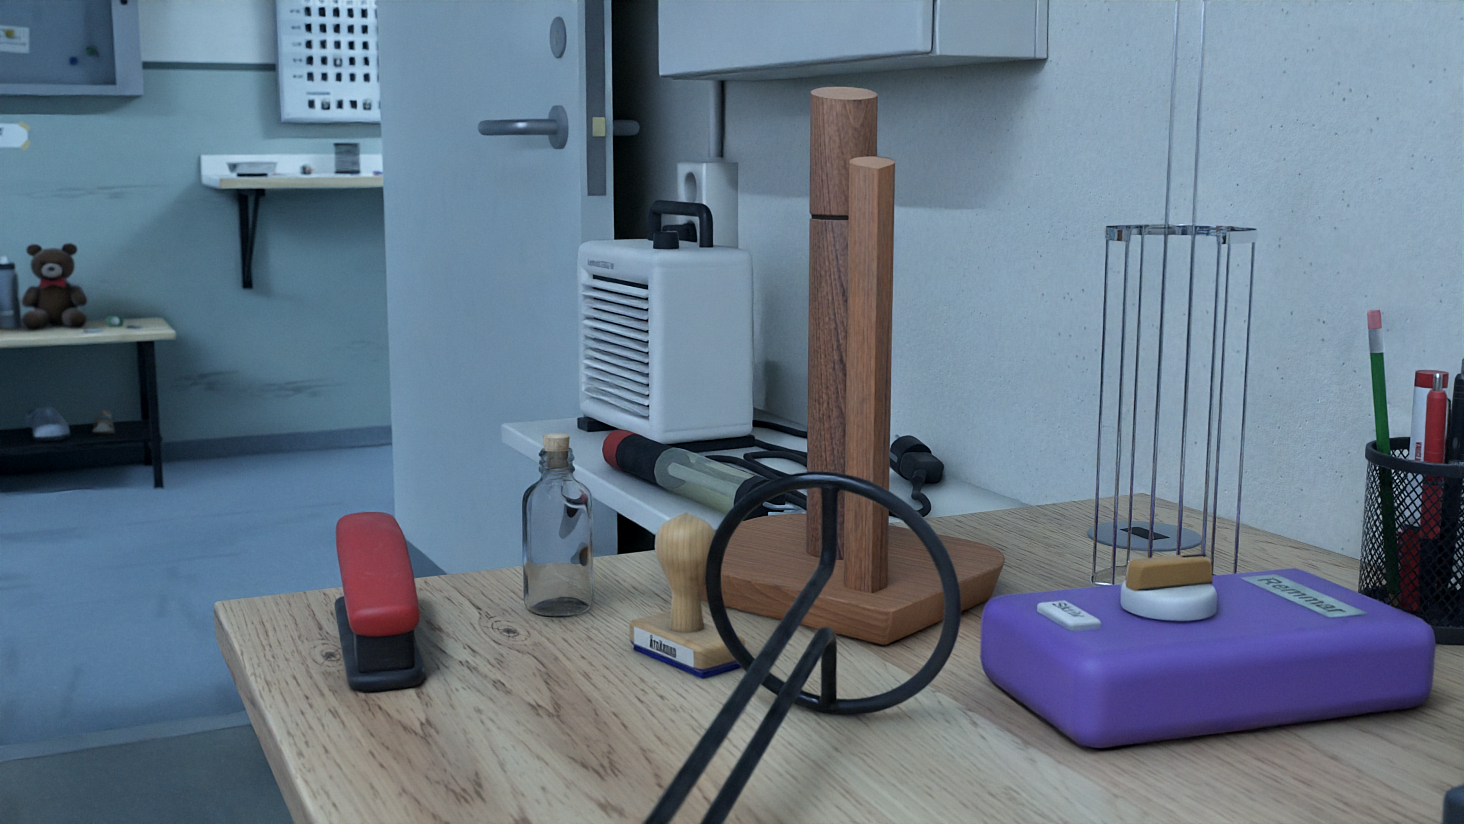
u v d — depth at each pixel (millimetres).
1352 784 643
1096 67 1198
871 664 792
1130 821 609
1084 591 763
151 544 3900
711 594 721
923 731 702
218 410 4957
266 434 5032
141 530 4040
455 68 2210
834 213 868
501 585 932
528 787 640
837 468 892
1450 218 912
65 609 3356
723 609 724
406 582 773
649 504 1313
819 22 1345
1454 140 906
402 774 653
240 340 4952
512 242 2045
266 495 4442
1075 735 677
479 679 769
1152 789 639
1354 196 977
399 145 2507
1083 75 1213
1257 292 1059
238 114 4845
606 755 674
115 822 2306
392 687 752
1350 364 989
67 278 4578
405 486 2636
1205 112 1093
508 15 1992
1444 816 573
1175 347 1139
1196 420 1124
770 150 1718
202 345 4905
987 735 697
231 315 4929
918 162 1441
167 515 4202
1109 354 1208
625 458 1404
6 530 4036
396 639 755
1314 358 1017
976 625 856
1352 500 996
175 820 2314
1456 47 900
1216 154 1086
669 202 1590
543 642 826
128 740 2612
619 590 922
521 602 897
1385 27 945
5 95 4560
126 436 4545
